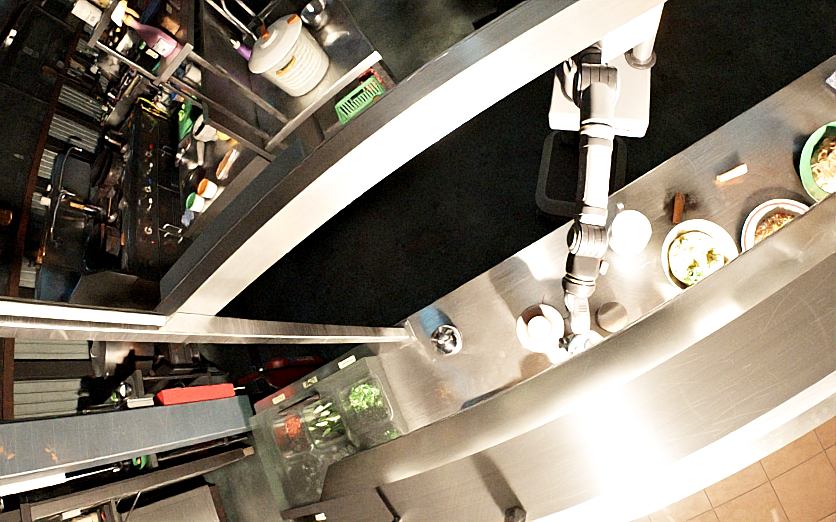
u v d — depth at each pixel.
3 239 3.314
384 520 0.301
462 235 1.902
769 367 0.199
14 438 0.520
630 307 0.732
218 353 2.606
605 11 0.234
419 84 0.227
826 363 0.181
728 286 0.239
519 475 0.262
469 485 0.276
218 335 0.397
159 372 2.322
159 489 2.244
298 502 1.003
